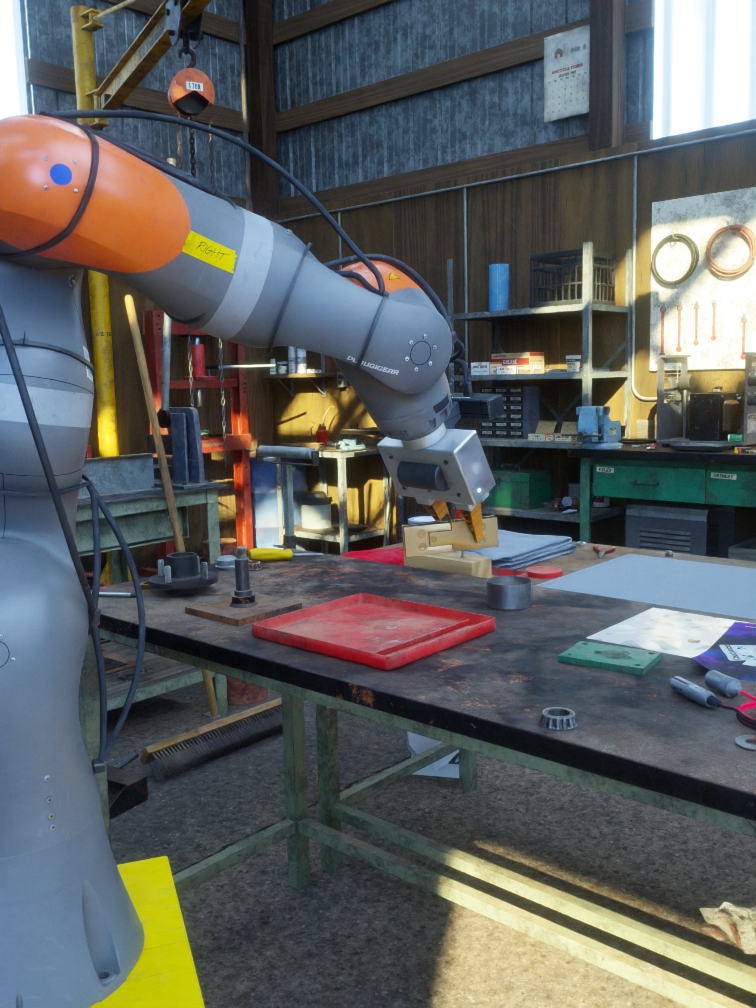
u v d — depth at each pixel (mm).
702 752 1018
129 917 974
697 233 4674
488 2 5564
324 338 977
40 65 5593
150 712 3598
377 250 6108
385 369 1004
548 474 5204
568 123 5328
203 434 6063
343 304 969
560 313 5255
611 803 2747
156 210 855
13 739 840
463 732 1157
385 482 6233
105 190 816
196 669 3439
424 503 1221
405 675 1303
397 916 2201
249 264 933
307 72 6601
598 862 2420
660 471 4246
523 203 5342
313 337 977
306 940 2116
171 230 871
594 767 1036
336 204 6303
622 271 4987
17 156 791
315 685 1329
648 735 1068
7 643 825
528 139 5489
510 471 5206
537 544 2328
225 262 919
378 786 2523
